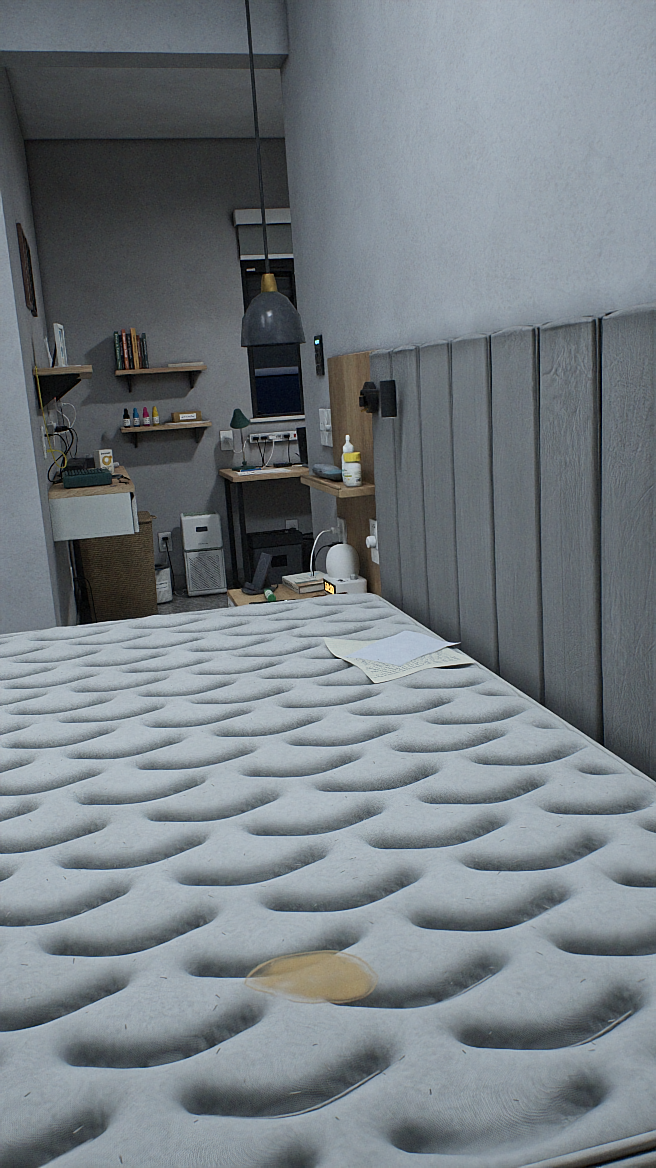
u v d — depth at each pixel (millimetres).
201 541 5947
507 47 1649
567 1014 842
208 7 3067
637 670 1372
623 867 1081
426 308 2174
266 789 1357
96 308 5843
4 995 920
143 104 5065
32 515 3213
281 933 989
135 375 5968
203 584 5998
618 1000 869
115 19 3008
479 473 1867
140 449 6055
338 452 3030
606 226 1410
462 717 1593
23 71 4440
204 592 6009
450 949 941
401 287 2324
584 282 1488
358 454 2637
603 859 1093
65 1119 762
